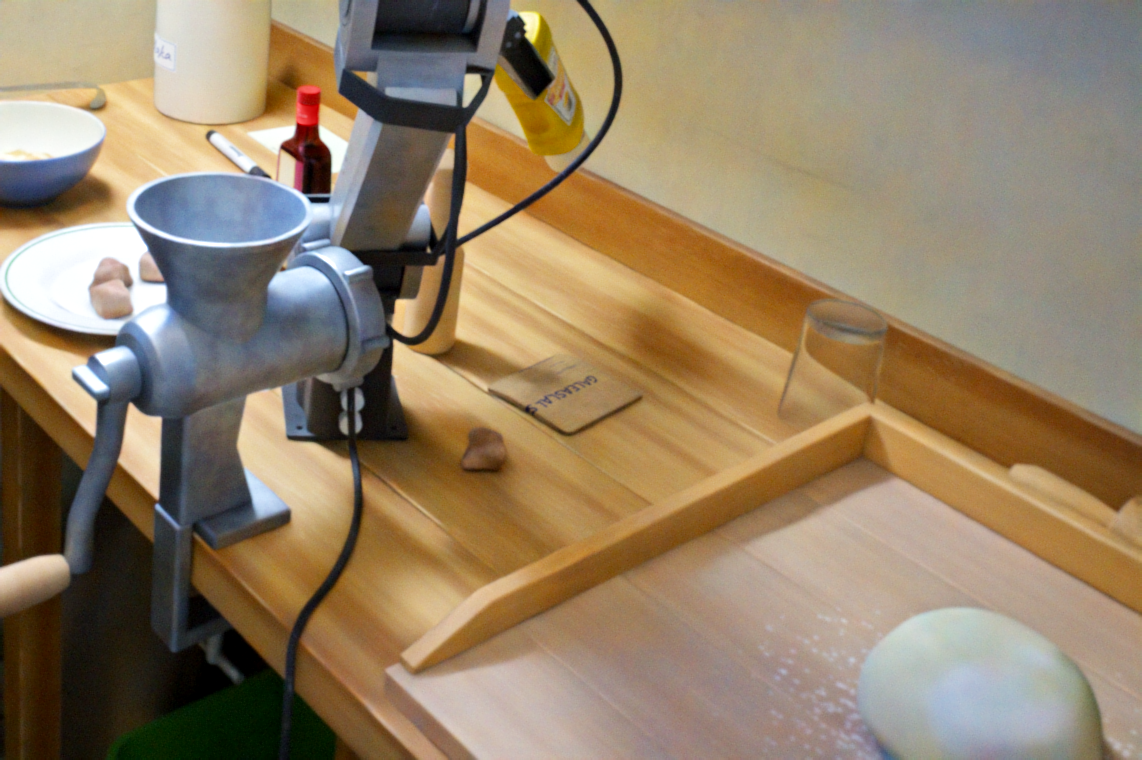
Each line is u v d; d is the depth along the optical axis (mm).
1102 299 1048
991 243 1109
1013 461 1107
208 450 927
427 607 902
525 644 851
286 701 856
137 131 1608
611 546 901
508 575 864
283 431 1072
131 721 1673
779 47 1231
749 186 1281
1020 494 980
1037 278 1084
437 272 1168
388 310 1062
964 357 1127
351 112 1698
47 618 1447
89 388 859
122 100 1696
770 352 1256
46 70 1690
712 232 1311
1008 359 1114
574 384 1161
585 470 1060
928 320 1163
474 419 1111
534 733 785
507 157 1499
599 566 900
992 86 1086
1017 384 1095
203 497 938
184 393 873
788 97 1232
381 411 1062
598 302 1316
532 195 1010
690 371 1212
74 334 1178
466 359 1197
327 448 1057
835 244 1220
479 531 980
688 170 1332
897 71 1147
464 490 1023
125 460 1020
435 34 870
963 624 796
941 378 1144
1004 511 991
